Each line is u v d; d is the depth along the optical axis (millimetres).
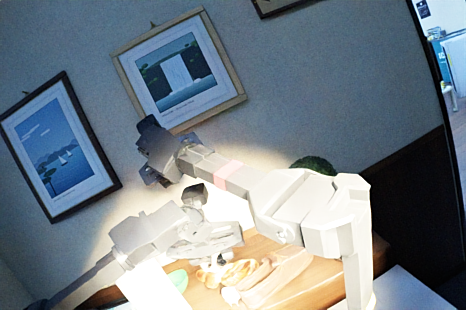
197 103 894
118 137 905
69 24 806
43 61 822
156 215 389
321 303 702
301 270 755
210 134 930
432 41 4021
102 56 843
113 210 956
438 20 4245
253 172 349
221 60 869
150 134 448
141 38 829
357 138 976
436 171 1036
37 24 792
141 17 828
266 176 330
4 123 840
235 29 864
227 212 992
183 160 382
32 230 946
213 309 759
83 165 901
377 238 720
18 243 952
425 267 1145
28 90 837
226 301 772
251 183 330
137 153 922
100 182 919
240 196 337
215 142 937
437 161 1026
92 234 969
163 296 689
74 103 851
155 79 866
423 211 1071
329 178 308
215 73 878
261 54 888
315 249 248
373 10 881
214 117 919
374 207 1039
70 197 920
